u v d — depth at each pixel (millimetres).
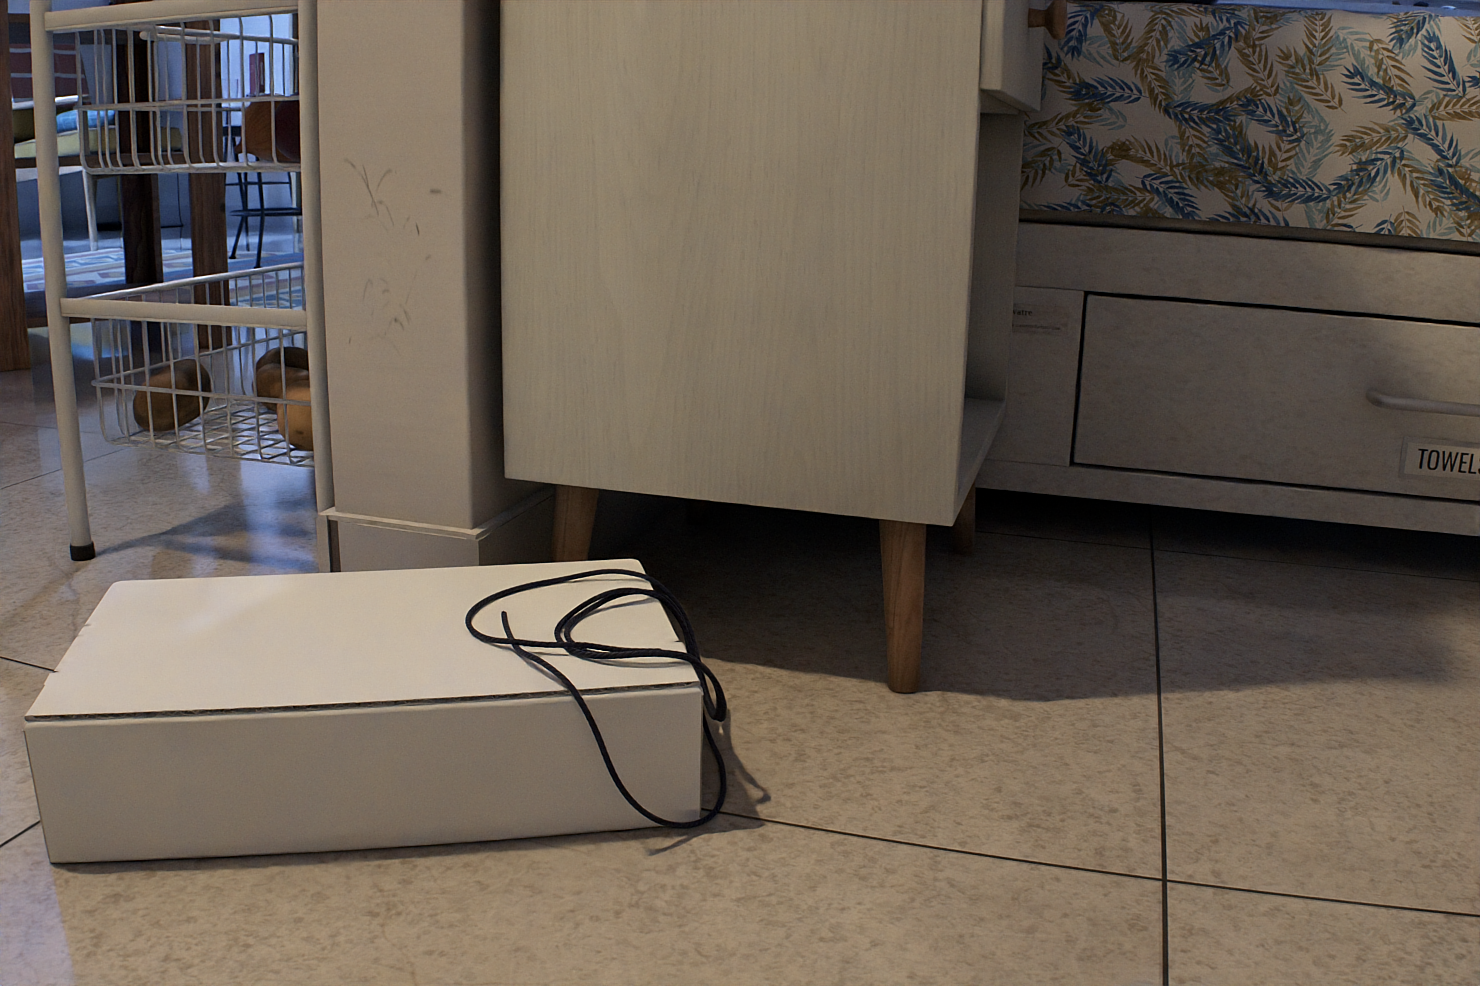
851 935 590
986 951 577
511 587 789
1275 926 589
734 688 869
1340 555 1178
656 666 685
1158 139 1093
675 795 680
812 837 679
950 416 794
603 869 642
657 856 657
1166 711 838
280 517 1226
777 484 839
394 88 836
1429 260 1051
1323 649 944
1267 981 546
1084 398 1175
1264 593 1071
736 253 810
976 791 731
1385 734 797
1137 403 1161
